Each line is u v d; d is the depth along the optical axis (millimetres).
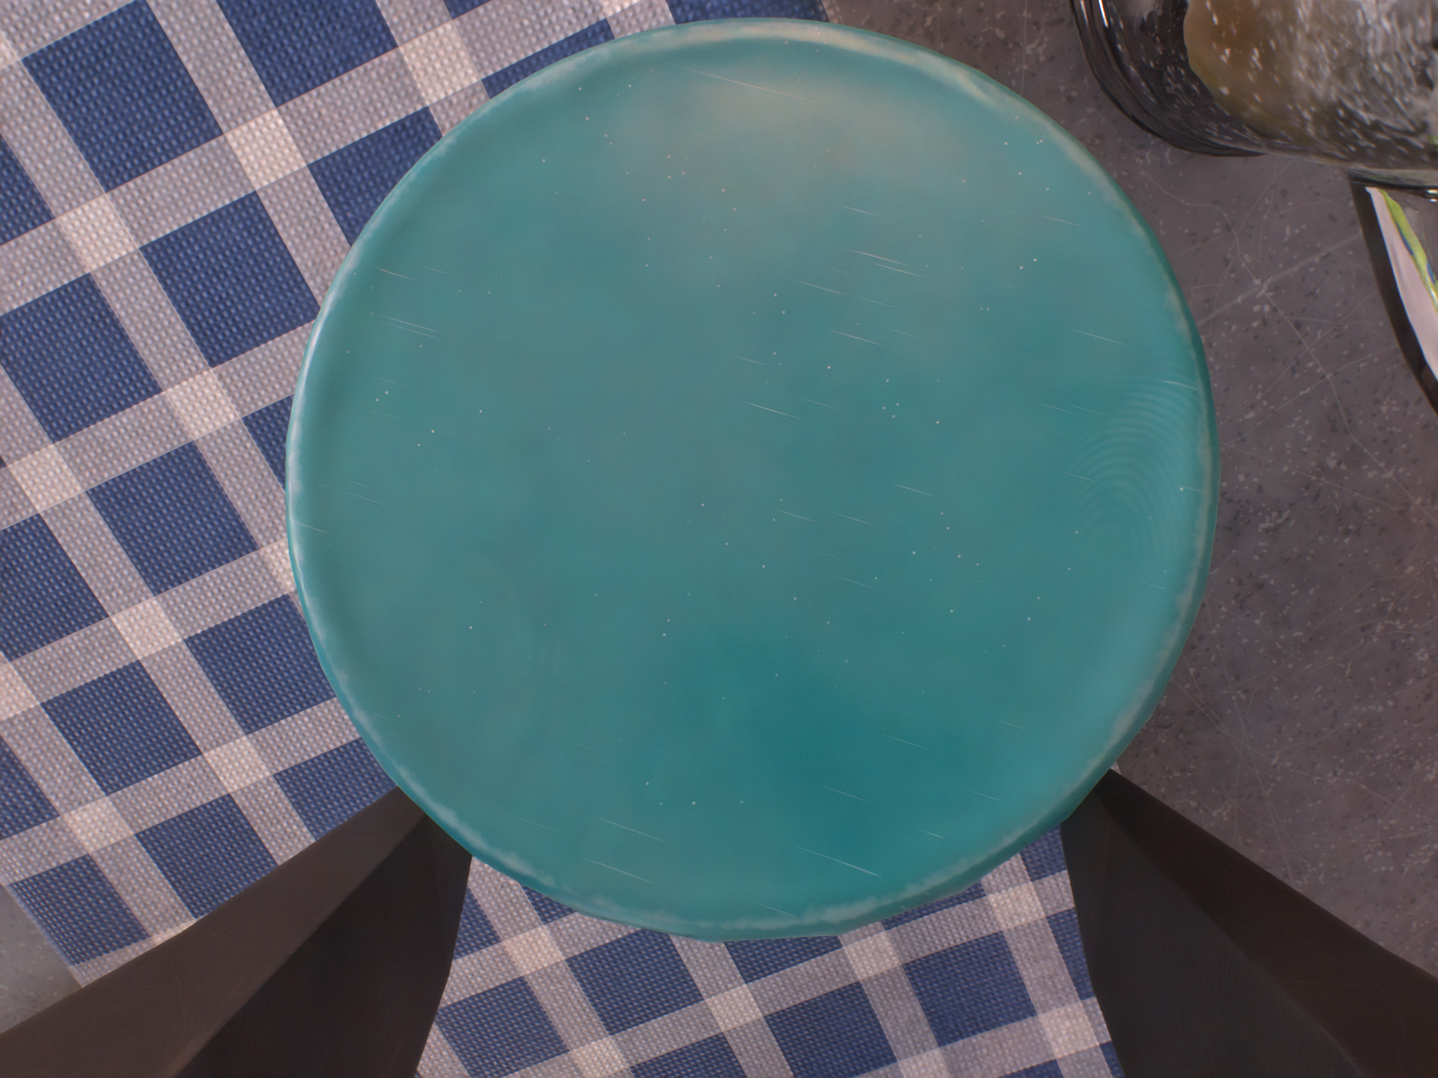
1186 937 94
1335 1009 78
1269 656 259
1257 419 241
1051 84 218
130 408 227
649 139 97
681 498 92
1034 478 90
